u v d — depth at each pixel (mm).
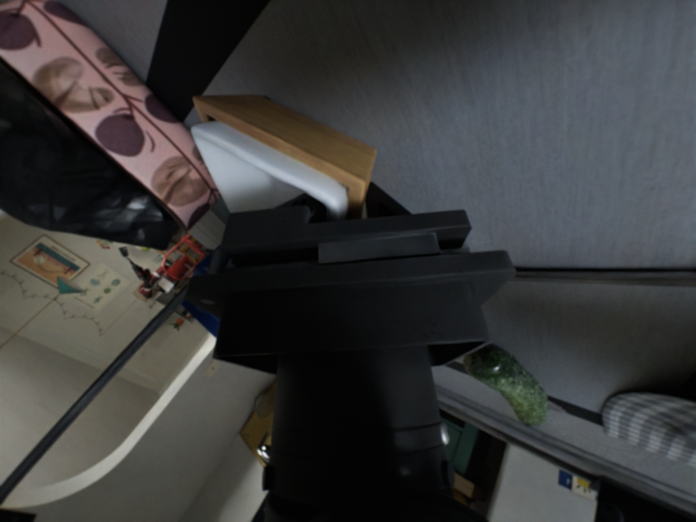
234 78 143
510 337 198
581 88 70
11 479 423
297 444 64
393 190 145
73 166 162
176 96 189
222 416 1755
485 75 81
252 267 91
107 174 186
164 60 163
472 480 1003
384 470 57
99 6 154
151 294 3527
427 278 74
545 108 78
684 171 69
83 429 2450
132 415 3239
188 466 1613
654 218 83
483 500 957
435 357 119
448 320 69
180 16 128
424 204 140
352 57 99
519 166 97
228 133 114
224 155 134
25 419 2077
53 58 152
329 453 59
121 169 176
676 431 161
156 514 1491
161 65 169
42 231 3173
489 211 120
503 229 124
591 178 86
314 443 62
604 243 100
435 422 71
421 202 140
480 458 1065
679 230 81
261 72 130
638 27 55
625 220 89
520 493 548
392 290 76
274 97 138
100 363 3737
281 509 62
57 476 1821
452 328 68
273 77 128
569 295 132
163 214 237
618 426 208
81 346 3556
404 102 102
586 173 85
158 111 189
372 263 77
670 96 60
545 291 139
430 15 76
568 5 59
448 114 97
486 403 385
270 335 73
